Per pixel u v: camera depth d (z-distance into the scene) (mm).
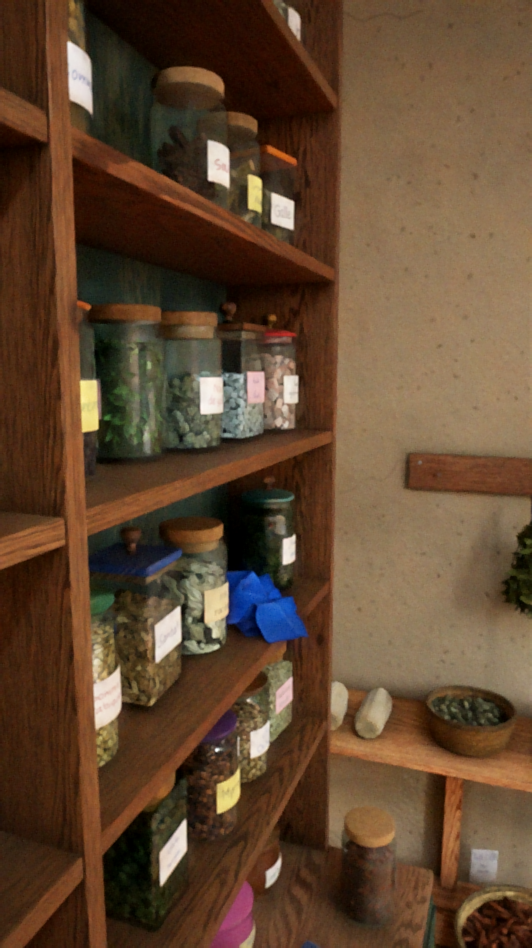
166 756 625
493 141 1395
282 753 1087
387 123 1462
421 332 1504
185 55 850
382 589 1626
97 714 582
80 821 492
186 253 814
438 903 1593
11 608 484
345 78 1478
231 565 1216
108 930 738
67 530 457
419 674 1626
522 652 1533
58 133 422
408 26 1417
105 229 673
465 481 1500
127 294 853
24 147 423
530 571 1400
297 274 992
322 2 1016
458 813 1600
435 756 1392
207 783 859
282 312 1112
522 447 1467
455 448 1517
